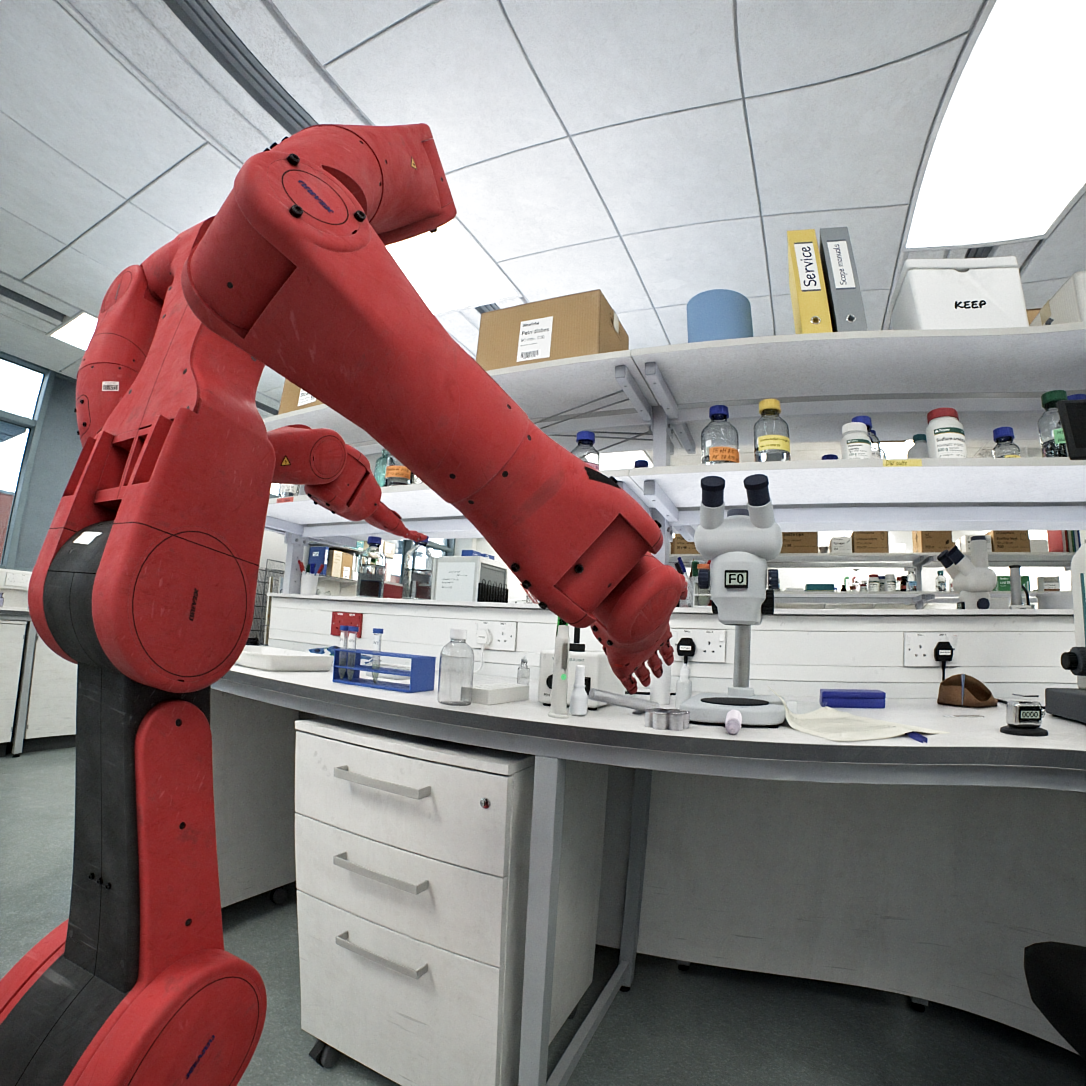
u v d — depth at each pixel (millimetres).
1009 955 1034
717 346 1275
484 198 1987
